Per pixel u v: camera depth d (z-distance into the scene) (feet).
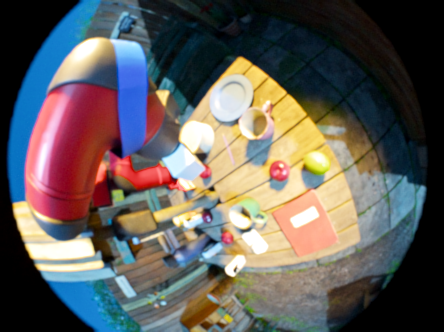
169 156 0.643
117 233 0.610
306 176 0.866
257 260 1.201
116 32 1.475
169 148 0.531
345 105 1.661
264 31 2.579
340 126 1.884
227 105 1.347
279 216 1.006
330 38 1.141
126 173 1.528
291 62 2.402
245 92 1.146
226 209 1.503
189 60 3.381
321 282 1.651
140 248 3.876
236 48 3.537
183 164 0.617
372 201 1.153
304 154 0.870
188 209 1.239
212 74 4.525
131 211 4.661
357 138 1.562
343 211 0.598
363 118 1.328
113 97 0.190
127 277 2.474
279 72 2.747
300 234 0.845
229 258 1.534
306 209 0.829
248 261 1.296
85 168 0.171
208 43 2.992
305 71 2.203
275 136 1.038
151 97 0.324
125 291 1.841
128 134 0.285
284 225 0.966
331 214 0.682
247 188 1.282
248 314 3.412
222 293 3.322
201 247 1.547
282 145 1.002
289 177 0.975
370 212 1.141
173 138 0.524
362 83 1.033
